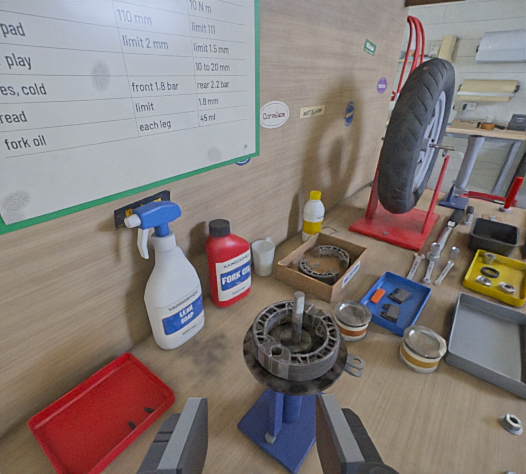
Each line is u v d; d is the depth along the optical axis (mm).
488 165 3388
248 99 275
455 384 497
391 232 934
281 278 728
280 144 726
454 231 980
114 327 504
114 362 499
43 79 153
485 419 449
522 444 421
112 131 187
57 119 162
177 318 521
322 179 974
